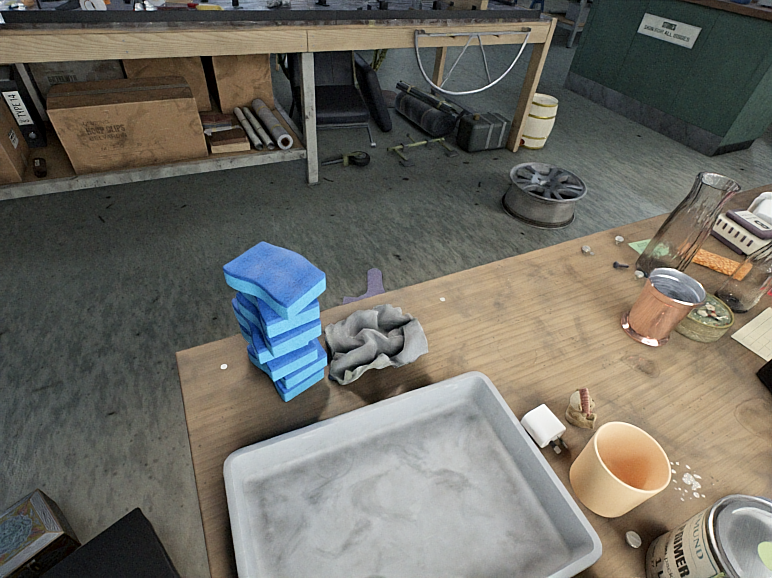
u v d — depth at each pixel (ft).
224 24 5.911
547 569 1.447
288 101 11.322
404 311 2.310
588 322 2.366
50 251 6.220
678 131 11.426
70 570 3.173
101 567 3.202
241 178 8.193
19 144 6.462
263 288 1.494
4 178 6.110
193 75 8.154
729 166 10.566
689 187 9.516
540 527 1.545
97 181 6.531
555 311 2.410
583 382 2.057
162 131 6.683
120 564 3.225
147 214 7.085
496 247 7.216
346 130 10.253
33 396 4.525
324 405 1.849
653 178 9.703
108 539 3.339
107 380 4.739
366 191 8.223
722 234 3.071
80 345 5.052
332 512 1.524
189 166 7.004
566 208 7.660
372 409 1.671
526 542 1.504
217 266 6.280
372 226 7.370
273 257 1.609
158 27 5.611
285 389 1.792
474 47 17.357
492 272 2.621
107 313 5.448
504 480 1.661
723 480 1.747
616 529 1.571
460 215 7.866
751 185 9.861
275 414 1.798
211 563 1.389
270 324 1.496
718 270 2.812
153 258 6.293
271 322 1.493
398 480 1.627
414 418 1.825
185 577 3.470
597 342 2.259
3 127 6.030
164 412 4.514
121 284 5.847
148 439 4.286
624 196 8.947
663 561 1.399
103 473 4.011
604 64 12.830
